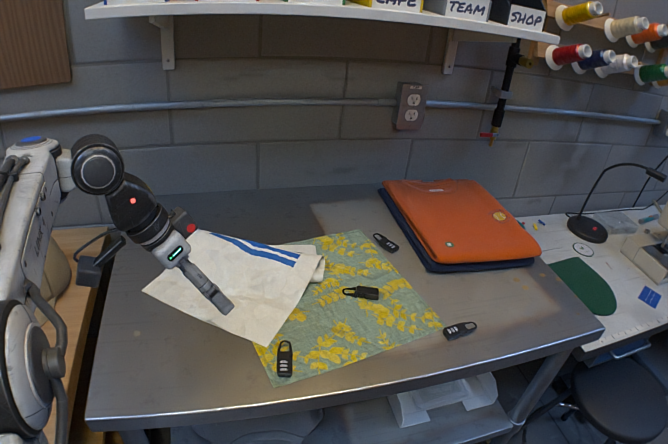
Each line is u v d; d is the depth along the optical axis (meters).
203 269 0.746
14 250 0.207
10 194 0.252
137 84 0.851
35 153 0.299
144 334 0.628
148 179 0.978
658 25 0.919
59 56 0.761
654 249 1.124
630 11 1.022
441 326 0.697
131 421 0.508
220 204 0.969
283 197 1.018
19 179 0.268
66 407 0.178
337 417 0.908
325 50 0.915
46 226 0.275
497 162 1.214
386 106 1.029
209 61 0.865
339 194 1.052
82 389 0.967
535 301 0.765
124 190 0.360
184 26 0.810
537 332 0.695
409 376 0.607
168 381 0.561
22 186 0.262
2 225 0.224
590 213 1.402
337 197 1.038
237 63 0.883
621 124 1.258
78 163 0.325
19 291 0.199
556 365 0.782
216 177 1.023
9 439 0.142
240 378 0.581
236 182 1.044
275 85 0.933
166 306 0.684
